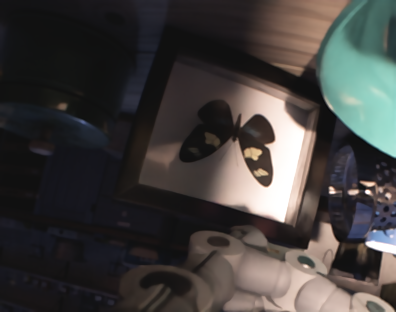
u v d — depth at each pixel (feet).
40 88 0.760
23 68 0.739
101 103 0.888
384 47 0.570
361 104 0.640
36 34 0.729
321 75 0.499
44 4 0.701
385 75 0.629
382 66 0.610
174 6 0.673
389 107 0.676
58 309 9.590
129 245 8.188
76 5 0.694
